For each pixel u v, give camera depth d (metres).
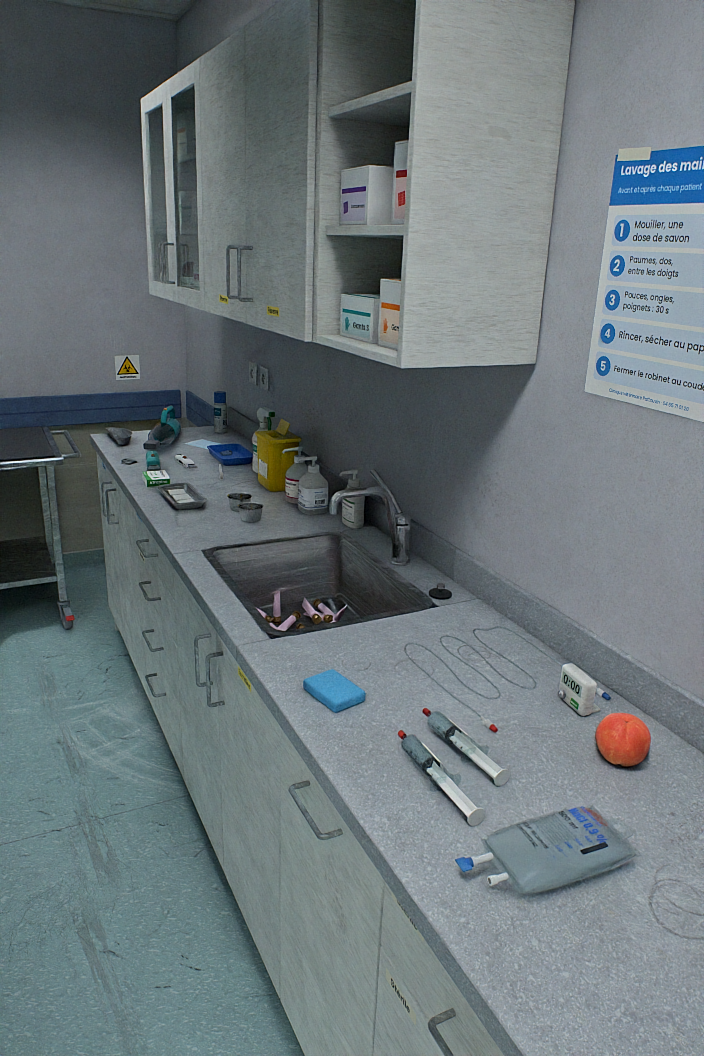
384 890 1.072
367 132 1.602
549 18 1.294
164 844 2.228
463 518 1.829
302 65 1.553
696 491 1.219
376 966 1.132
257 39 1.747
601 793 1.145
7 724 2.744
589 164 1.334
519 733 1.283
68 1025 1.692
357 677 1.432
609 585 1.419
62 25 3.237
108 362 3.778
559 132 1.375
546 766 1.202
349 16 1.510
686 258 1.179
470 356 1.446
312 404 2.555
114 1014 1.723
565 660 1.521
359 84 1.562
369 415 2.197
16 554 3.573
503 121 1.319
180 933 1.939
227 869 1.939
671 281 1.210
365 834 1.057
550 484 1.533
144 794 2.427
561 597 1.545
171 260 2.675
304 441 2.656
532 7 1.274
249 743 1.604
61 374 3.699
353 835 1.150
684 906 0.946
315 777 1.209
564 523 1.510
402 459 2.058
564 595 1.536
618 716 1.207
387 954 1.090
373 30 1.539
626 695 1.387
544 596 1.593
